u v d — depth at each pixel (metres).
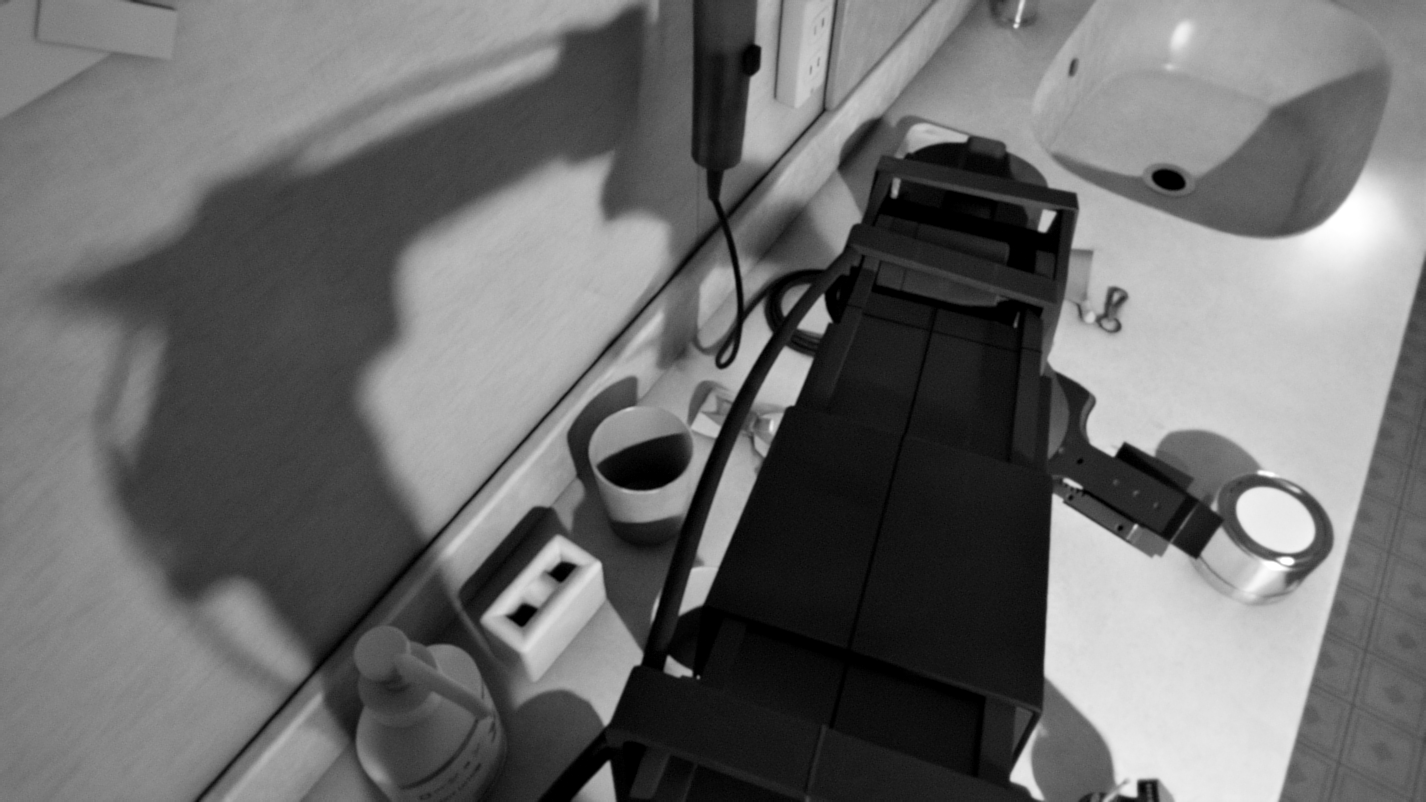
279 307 0.434
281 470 0.483
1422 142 1.009
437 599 0.645
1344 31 1.159
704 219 0.792
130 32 0.318
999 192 0.355
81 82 0.316
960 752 0.186
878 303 0.313
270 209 0.406
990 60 1.086
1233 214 1.143
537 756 0.629
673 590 0.196
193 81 0.350
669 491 0.657
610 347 0.737
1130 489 0.420
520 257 0.584
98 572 0.412
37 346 0.343
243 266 0.407
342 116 0.417
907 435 0.261
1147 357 0.832
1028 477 0.247
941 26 1.063
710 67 0.554
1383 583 1.571
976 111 1.031
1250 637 0.682
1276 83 1.231
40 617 0.396
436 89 0.459
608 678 0.660
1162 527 0.406
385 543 0.595
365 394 0.514
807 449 0.247
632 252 0.707
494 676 0.660
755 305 0.858
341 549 0.558
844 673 0.198
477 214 0.529
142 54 0.324
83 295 0.350
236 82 0.365
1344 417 0.796
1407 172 0.980
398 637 0.474
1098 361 0.829
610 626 0.682
